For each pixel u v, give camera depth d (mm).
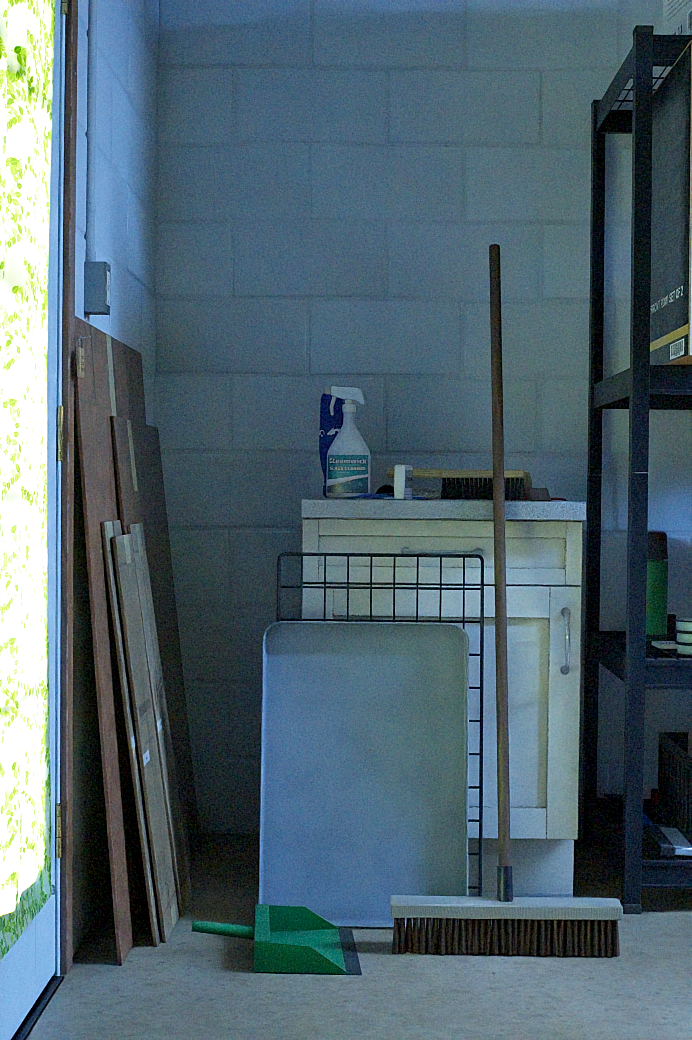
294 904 2910
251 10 3599
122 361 3100
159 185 3615
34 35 2244
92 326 2780
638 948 2760
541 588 3018
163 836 2870
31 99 2240
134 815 2866
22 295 2160
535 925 2707
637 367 2957
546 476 3610
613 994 2506
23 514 2244
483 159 3594
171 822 2947
